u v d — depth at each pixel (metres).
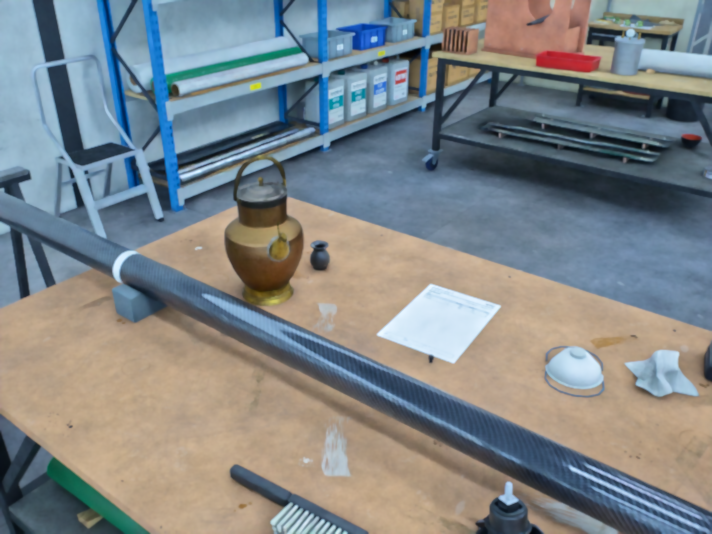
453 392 1.405
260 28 5.417
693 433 1.301
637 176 4.296
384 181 5.010
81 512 1.747
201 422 1.316
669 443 1.275
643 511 0.985
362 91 5.912
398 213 4.479
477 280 1.835
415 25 6.514
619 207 4.606
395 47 6.019
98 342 1.556
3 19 3.770
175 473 1.196
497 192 4.833
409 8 6.485
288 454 1.240
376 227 2.138
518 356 1.522
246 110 5.564
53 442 1.263
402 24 6.120
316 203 4.620
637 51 4.134
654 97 6.558
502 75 8.012
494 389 1.415
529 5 4.914
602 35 6.572
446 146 5.776
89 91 4.338
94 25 4.230
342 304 1.716
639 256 3.947
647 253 3.983
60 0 4.004
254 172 5.157
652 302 3.479
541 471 1.067
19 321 1.632
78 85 4.262
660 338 1.592
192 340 1.566
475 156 5.545
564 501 1.058
